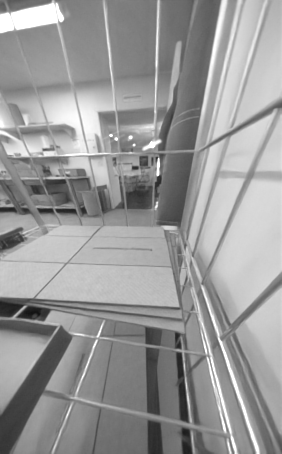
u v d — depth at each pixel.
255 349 0.175
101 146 2.340
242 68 0.254
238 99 0.157
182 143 0.463
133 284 0.215
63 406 0.319
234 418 0.207
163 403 0.389
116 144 6.535
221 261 0.283
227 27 0.214
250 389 0.178
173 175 0.521
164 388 0.416
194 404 0.385
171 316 0.172
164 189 0.565
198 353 0.145
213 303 0.308
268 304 0.159
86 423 0.296
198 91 0.394
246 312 0.117
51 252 0.306
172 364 0.468
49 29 1.209
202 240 0.415
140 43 1.353
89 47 1.388
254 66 0.218
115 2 1.026
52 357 0.129
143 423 0.295
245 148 0.227
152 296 0.193
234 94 0.277
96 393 0.337
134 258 0.280
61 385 0.350
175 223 0.606
